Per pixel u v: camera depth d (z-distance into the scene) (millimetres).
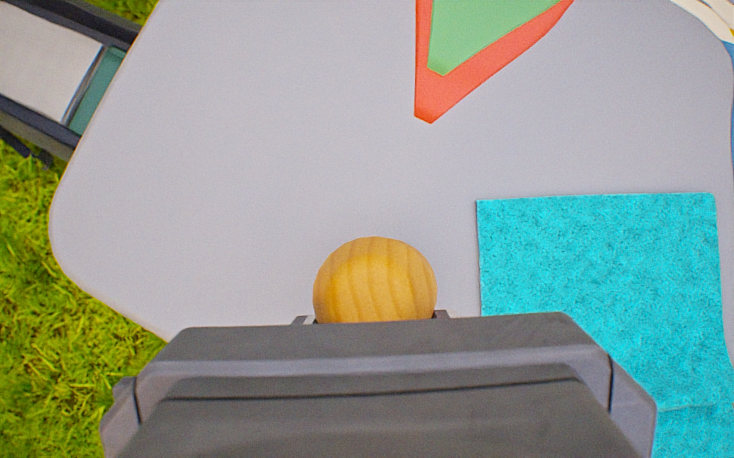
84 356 1125
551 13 398
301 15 409
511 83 394
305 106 401
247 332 124
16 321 1159
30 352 1145
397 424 85
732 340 366
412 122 396
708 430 357
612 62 392
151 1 1204
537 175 387
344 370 105
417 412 89
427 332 119
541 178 386
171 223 398
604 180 384
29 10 1234
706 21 391
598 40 394
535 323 119
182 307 392
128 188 403
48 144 1039
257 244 393
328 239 391
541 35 397
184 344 117
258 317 388
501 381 98
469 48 398
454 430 82
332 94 401
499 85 395
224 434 84
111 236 400
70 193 406
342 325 126
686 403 333
